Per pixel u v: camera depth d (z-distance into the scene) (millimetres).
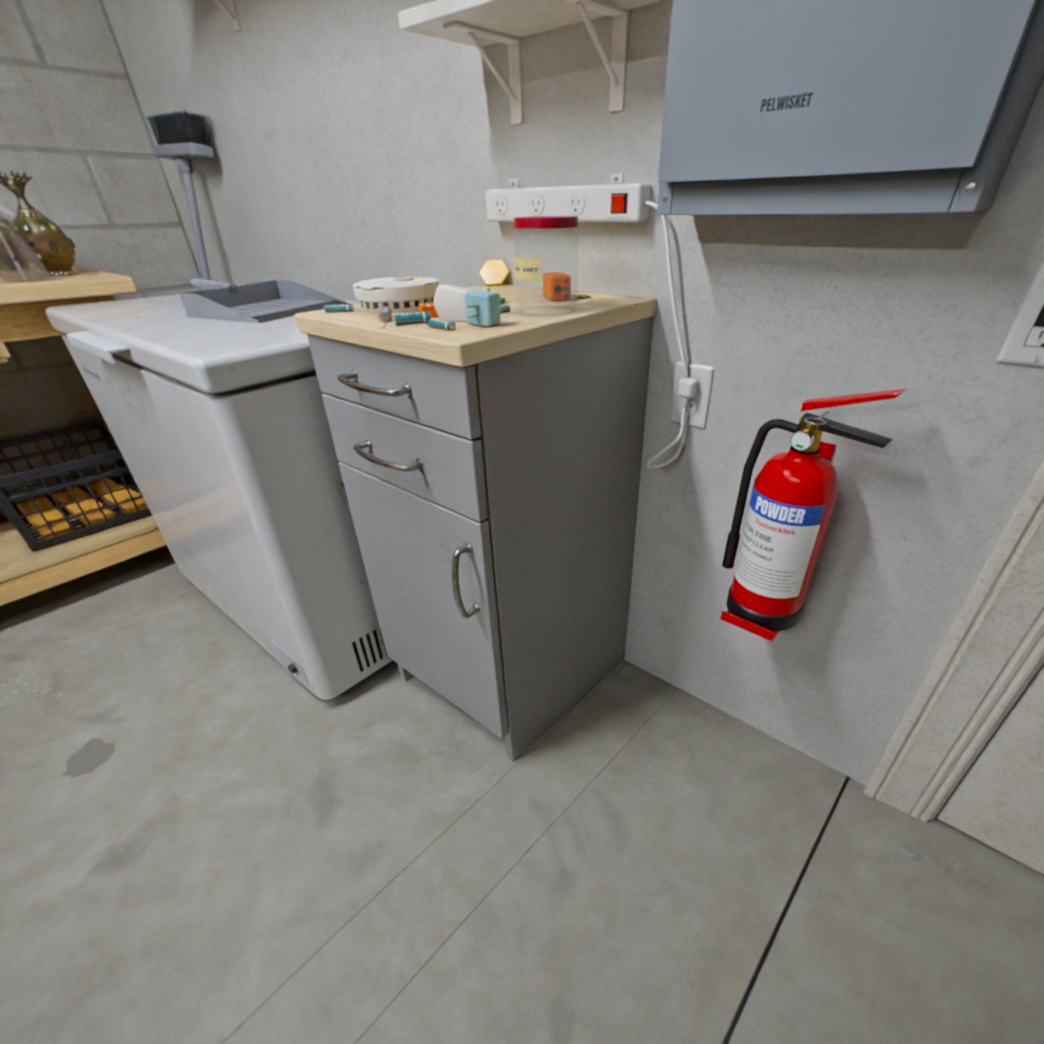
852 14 539
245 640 1490
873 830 1014
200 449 994
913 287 695
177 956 867
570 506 961
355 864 978
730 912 902
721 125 647
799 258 761
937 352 708
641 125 815
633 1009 798
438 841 1011
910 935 873
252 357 865
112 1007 817
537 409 803
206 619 1569
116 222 1785
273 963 854
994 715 856
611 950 859
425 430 786
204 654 1446
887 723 997
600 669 1314
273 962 855
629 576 1245
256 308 1198
